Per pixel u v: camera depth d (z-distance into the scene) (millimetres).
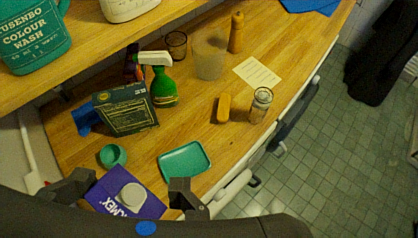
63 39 355
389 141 1195
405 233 652
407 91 1508
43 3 301
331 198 987
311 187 1069
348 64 1731
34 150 405
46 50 330
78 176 117
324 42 852
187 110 641
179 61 803
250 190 1107
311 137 1345
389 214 792
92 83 720
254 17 1003
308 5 1051
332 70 1815
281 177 1151
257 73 745
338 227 832
